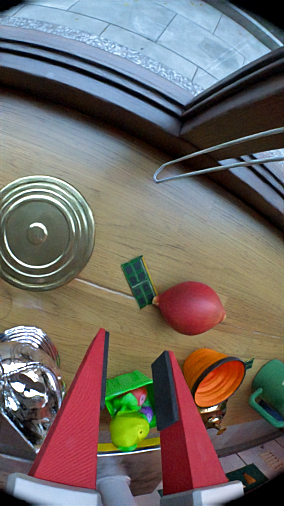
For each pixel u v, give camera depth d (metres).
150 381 0.296
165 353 0.088
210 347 0.378
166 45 1.043
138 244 0.312
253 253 0.370
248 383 0.437
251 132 0.172
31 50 0.178
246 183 0.282
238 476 1.347
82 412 0.051
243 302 0.381
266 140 0.171
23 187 0.191
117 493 0.411
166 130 0.243
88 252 0.214
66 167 0.272
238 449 1.858
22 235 0.197
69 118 0.262
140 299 0.322
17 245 0.197
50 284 0.211
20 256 0.200
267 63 0.114
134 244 0.311
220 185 0.333
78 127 0.267
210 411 0.354
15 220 0.194
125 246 0.308
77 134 0.268
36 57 0.186
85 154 0.276
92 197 0.287
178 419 0.062
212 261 0.348
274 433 2.223
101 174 0.285
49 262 0.208
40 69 0.193
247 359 0.414
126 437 0.243
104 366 0.070
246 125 0.166
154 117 0.236
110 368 0.332
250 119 0.155
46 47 0.183
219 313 0.281
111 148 0.283
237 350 0.400
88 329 0.312
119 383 0.313
